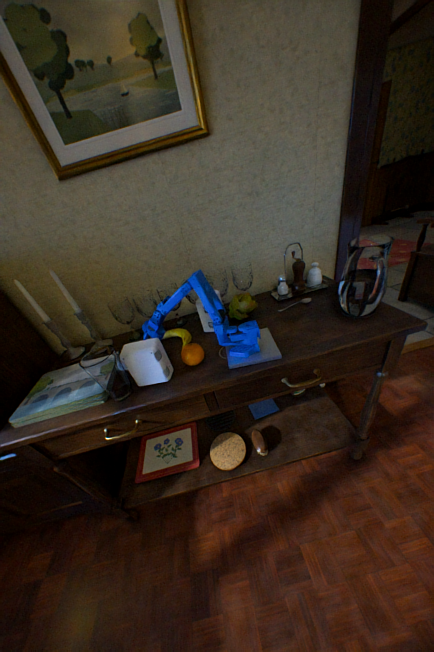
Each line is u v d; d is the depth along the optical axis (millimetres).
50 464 668
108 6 493
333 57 603
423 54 2994
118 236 766
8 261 757
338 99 653
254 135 670
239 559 839
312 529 858
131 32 519
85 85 555
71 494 920
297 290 814
